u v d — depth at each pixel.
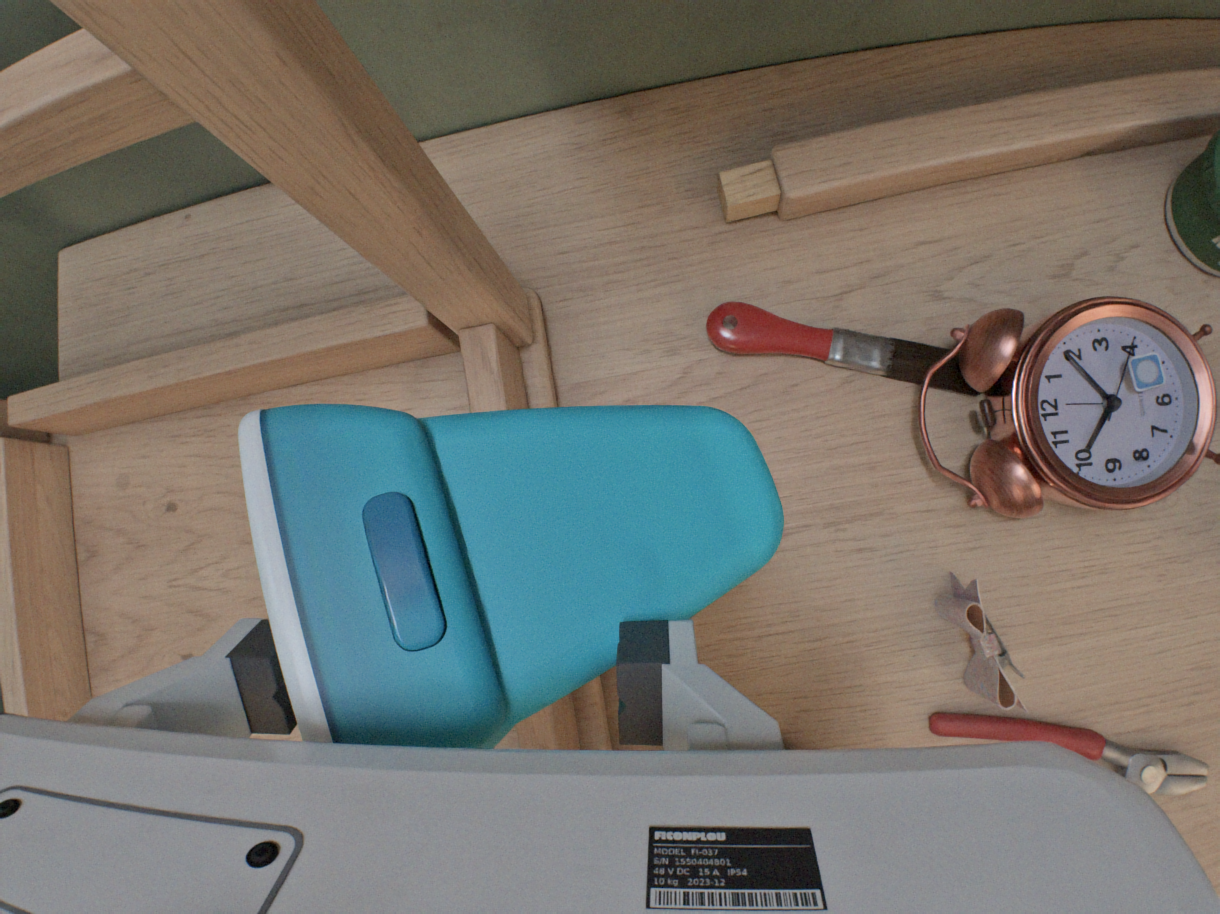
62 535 0.423
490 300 0.329
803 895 0.064
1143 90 0.373
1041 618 0.386
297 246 0.459
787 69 0.433
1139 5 0.402
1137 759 0.360
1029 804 0.073
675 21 0.387
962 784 0.077
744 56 0.429
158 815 0.074
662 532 0.147
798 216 0.419
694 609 0.147
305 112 0.172
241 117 0.168
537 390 0.408
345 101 0.184
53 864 0.066
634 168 0.438
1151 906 0.058
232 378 0.388
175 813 0.075
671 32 0.396
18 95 0.152
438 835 0.073
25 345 0.644
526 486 0.143
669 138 0.437
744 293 0.423
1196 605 0.376
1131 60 0.409
